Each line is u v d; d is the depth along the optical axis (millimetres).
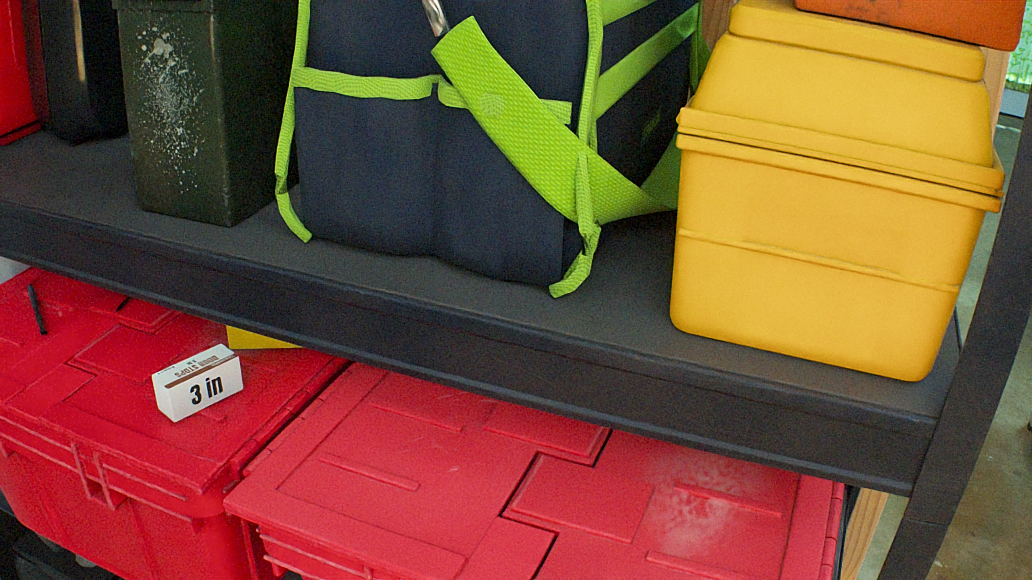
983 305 440
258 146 681
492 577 571
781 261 513
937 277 476
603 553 595
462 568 577
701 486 661
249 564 778
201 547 723
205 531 709
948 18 439
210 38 599
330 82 576
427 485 651
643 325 569
